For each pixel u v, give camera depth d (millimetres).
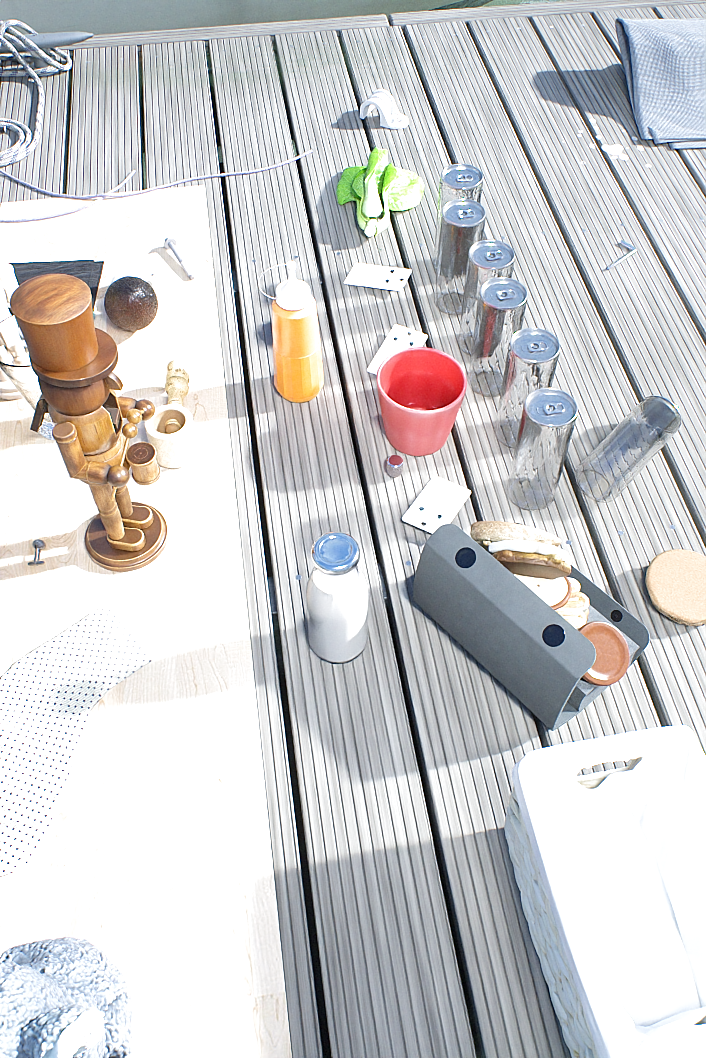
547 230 1418
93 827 877
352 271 1359
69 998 703
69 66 1688
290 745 1130
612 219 1435
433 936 823
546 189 1483
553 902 711
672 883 796
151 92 1651
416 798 896
